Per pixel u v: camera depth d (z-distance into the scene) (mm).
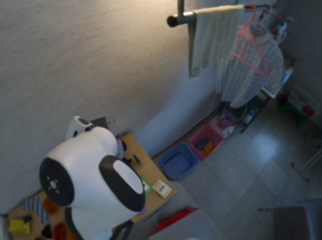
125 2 410
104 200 171
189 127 1825
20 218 598
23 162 524
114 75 616
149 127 1155
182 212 1259
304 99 1869
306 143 1728
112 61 559
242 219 1272
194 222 759
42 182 143
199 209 806
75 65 458
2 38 236
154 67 745
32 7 246
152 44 628
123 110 819
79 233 184
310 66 1547
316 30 1229
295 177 1461
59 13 306
